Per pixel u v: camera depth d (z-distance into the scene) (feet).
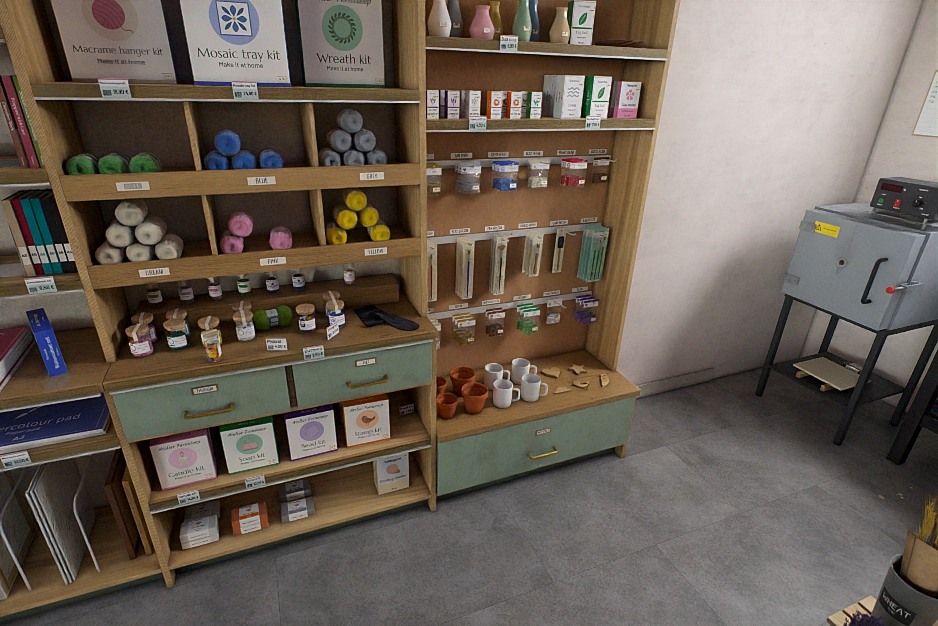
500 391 6.886
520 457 7.139
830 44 8.018
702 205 8.363
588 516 6.993
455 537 6.618
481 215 6.897
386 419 6.284
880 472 7.944
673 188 7.992
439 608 5.727
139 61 4.563
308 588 5.909
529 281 7.635
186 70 5.045
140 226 4.751
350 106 5.739
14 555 5.239
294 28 5.243
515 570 6.195
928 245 7.074
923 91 8.555
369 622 5.560
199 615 5.584
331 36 5.048
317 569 6.139
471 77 6.113
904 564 4.149
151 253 4.902
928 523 4.117
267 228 5.928
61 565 5.448
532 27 5.879
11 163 4.404
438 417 6.785
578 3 5.870
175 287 5.810
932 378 7.502
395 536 6.608
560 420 7.143
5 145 4.758
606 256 7.739
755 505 7.253
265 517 6.218
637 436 8.604
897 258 7.179
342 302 5.714
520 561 6.312
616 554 6.441
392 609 5.702
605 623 5.616
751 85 7.759
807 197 9.242
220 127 5.348
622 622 5.631
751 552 6.520
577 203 7.400
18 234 4.433
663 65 6.191
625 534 6.730
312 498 6.741
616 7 6.441
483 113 6.345
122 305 5.488
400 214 6.349
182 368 4.904
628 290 7.432
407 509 7.026
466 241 6.688
